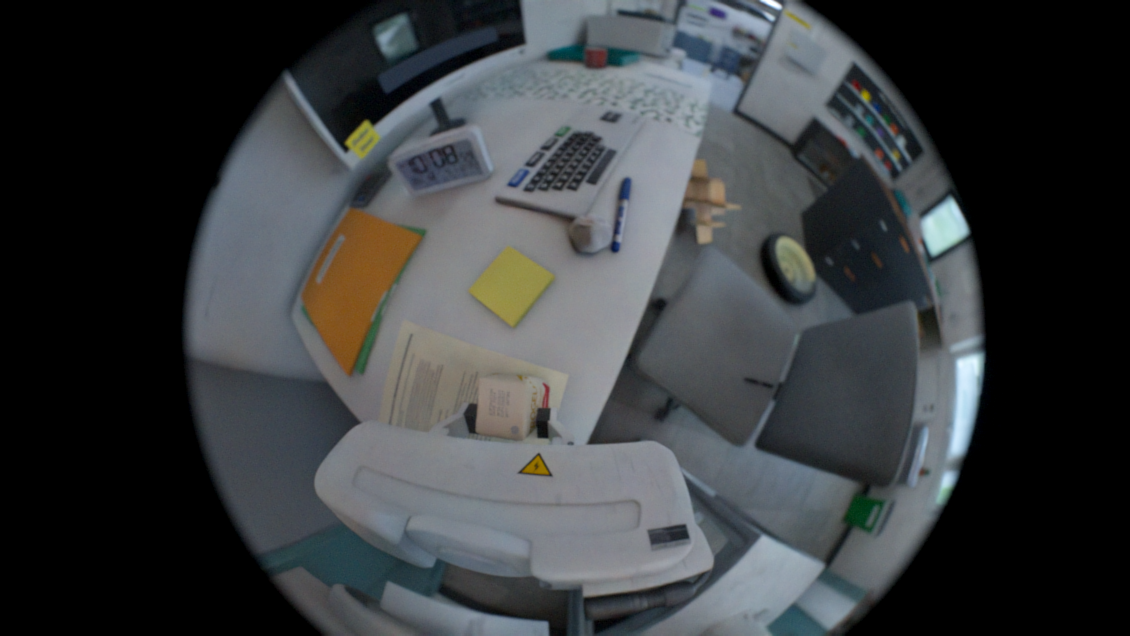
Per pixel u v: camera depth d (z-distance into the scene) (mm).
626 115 342
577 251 278
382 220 276
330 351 242
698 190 962
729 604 142
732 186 1260
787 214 1247
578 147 303
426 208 296
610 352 253
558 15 304
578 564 54
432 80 174
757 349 538
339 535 108
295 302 260
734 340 549
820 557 597
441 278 269
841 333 359
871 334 251
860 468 150
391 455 85
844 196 694
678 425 935
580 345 254
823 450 259
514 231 284
